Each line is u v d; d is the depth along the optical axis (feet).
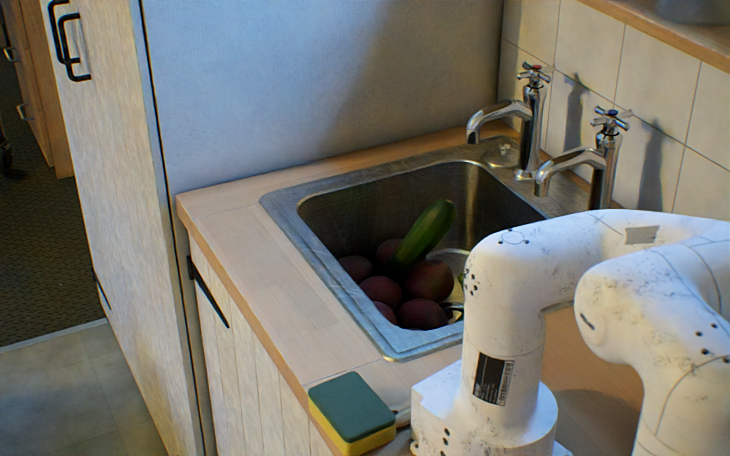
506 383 3.023
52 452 7.432
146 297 6.155
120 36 4.730
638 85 4.471
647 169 4.566
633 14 3.691
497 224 5.148
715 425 2.012
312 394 3.505
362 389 3.527
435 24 5.187
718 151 4.116
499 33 5.417
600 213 2.970
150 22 4.450
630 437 3.458
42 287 9.292
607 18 4.548
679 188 4.398
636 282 2.212
